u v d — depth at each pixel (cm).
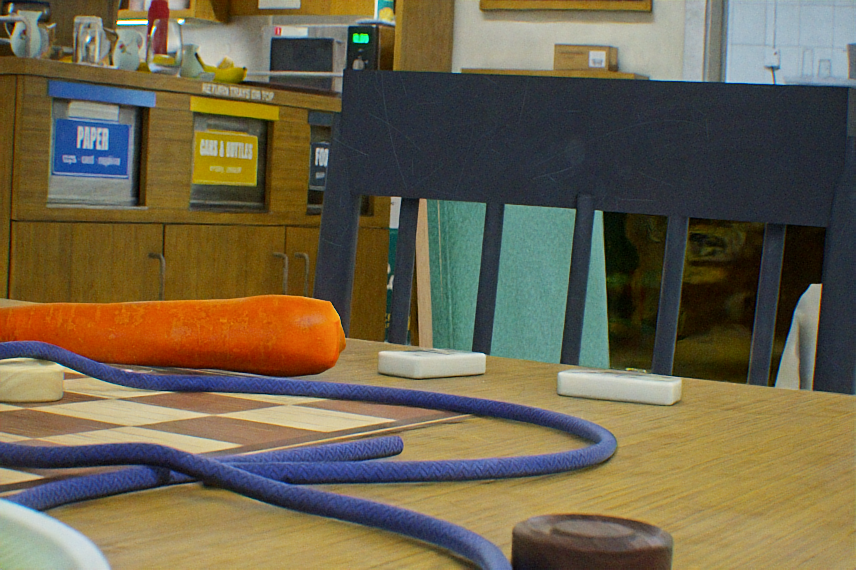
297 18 700.9
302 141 431.8
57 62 348.7
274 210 422.9
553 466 47.9
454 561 36.2
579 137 114.9
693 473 50.1
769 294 107.8
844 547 39.8
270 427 54.0
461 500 43.5
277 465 43.5
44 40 362.1
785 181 107.0
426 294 201.6
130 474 40.9
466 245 203.4
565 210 224.6
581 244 114.1
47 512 38.2
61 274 355.0
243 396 61.3
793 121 106.6
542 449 53.3
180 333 66.4
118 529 37.0
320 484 44.6
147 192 378.7
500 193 117.3
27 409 54.0
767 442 57.7
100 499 40.3
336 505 39.4
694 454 54.0
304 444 50.9
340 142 121.6
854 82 903.0
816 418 65.3
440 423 57.5
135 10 713.2
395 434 54.6
